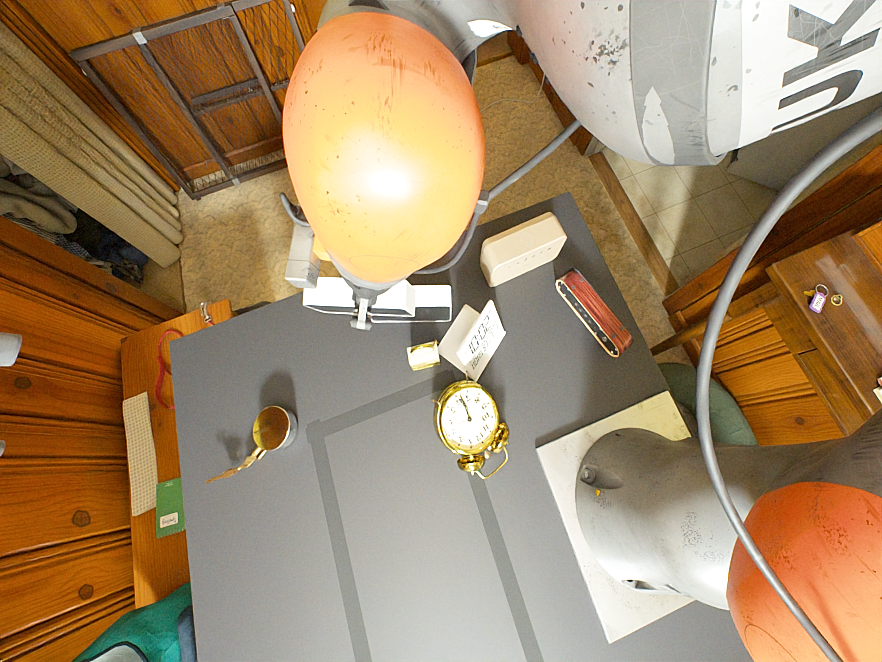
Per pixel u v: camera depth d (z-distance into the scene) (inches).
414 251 7.70
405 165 5.91
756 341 46.01
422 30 7.17
